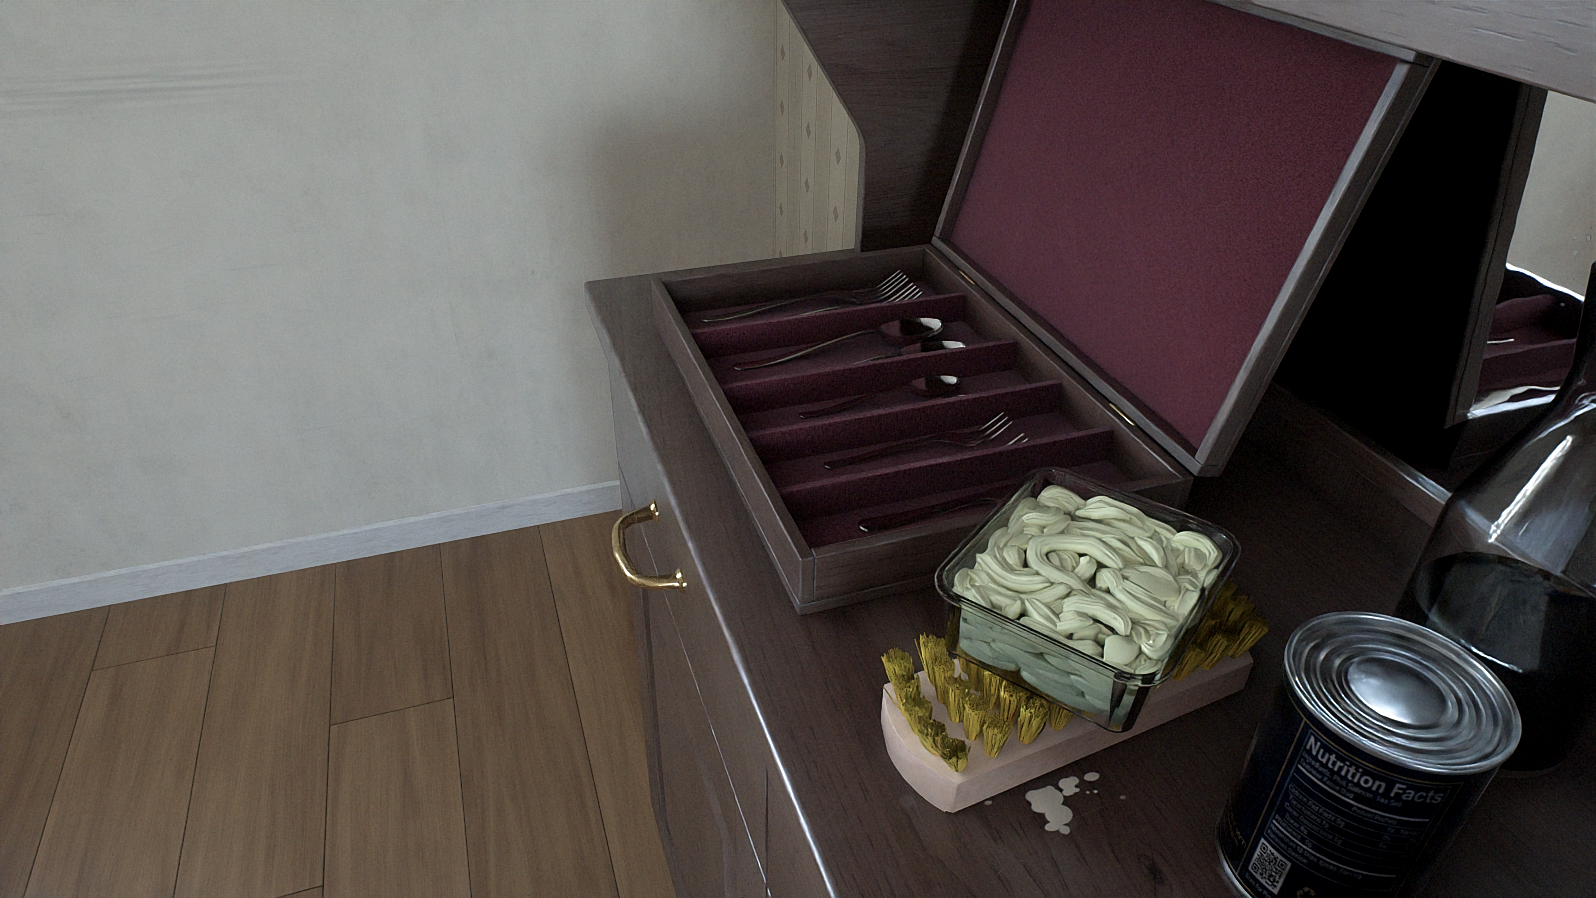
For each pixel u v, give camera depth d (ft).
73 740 5.312
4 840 4.822
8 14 4.497
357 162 5.287
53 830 4.871
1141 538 1.762
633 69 5.483
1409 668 1.393
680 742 3.329
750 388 2.520
